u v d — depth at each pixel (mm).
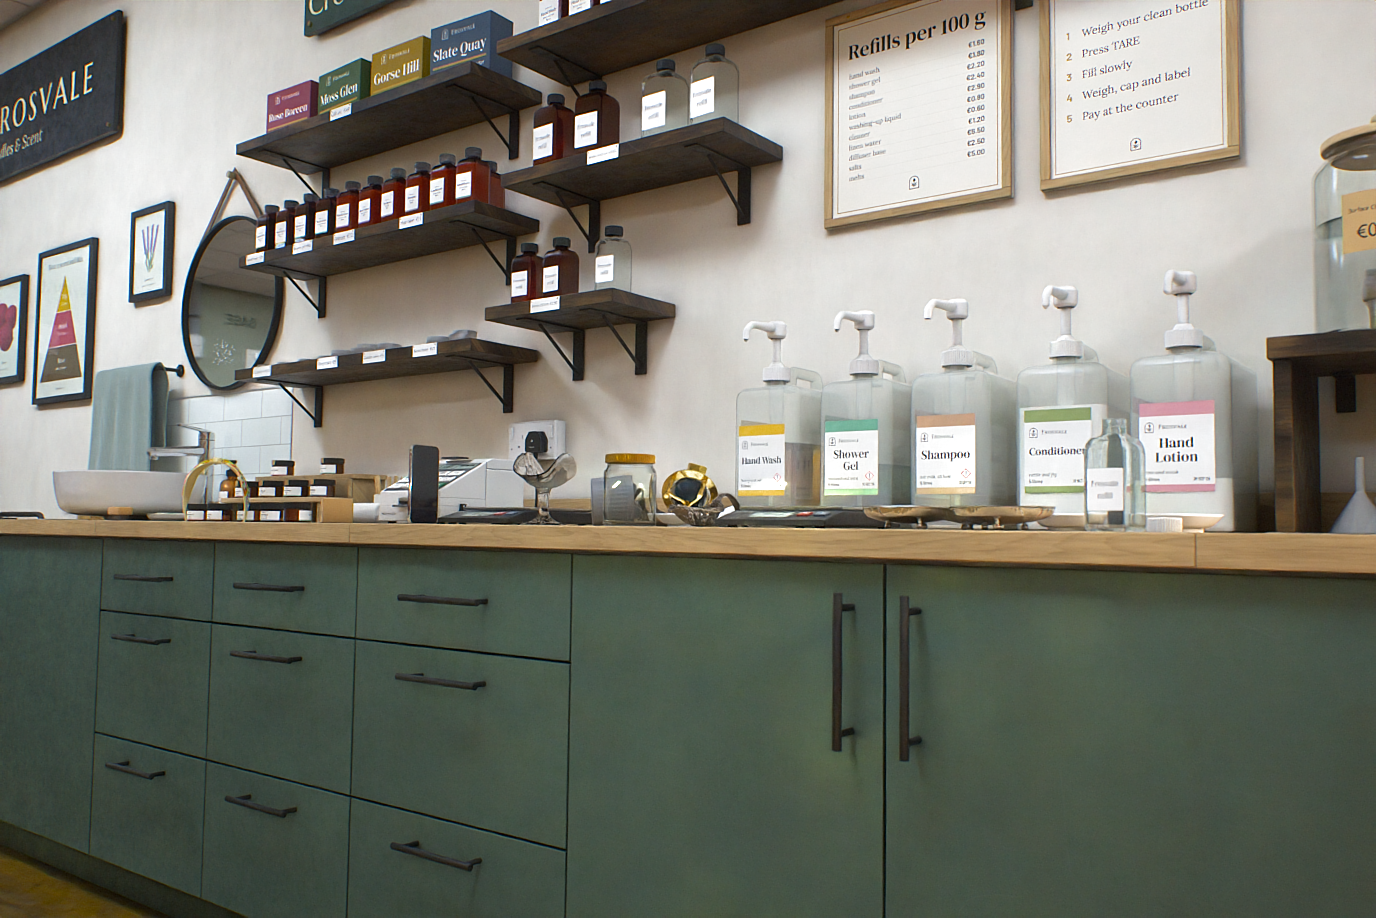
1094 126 1805
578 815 1737
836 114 2101
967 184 1933
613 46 2325
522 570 1842
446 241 2669
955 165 1948
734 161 2176
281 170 3234
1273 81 1657
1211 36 1705
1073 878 1277
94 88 3905
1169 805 1220
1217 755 1193
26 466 4146
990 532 1339
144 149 3736
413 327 2832
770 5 2134
